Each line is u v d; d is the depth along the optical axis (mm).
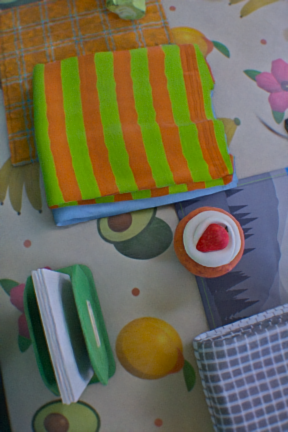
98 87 454
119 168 444
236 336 357
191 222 384
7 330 421
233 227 385
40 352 330
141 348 418
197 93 465
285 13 518
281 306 419
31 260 439
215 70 494
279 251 440
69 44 497
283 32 510
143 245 443
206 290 430
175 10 516
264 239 443
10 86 483
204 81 466
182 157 448
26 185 458
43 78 446
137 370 413
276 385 343
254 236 443
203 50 501
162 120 452
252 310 425
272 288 430
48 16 508
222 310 425
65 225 448
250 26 511
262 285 431
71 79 453
